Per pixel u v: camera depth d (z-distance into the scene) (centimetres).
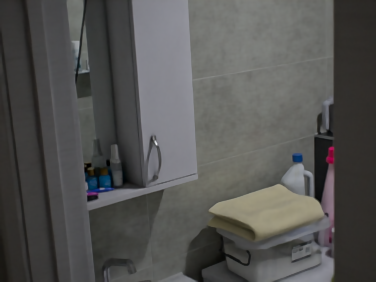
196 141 221.1
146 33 183.2
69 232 127.6
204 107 220.9
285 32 239.9
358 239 55.3
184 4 189.9
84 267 131.1
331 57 258.6
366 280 55.5
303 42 246.9
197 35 214.1
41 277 125.3
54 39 119.1
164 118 191.9
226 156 231.0
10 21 113.4
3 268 137.3
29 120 118.5
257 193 230.8
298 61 246.8
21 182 119.5
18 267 125.2
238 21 224.5
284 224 208.7
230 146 231.4
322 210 239.1
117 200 186.0
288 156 251.8
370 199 53.4
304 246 217.7
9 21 113.2
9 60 114.4
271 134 243.8
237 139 233.1
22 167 119.1
